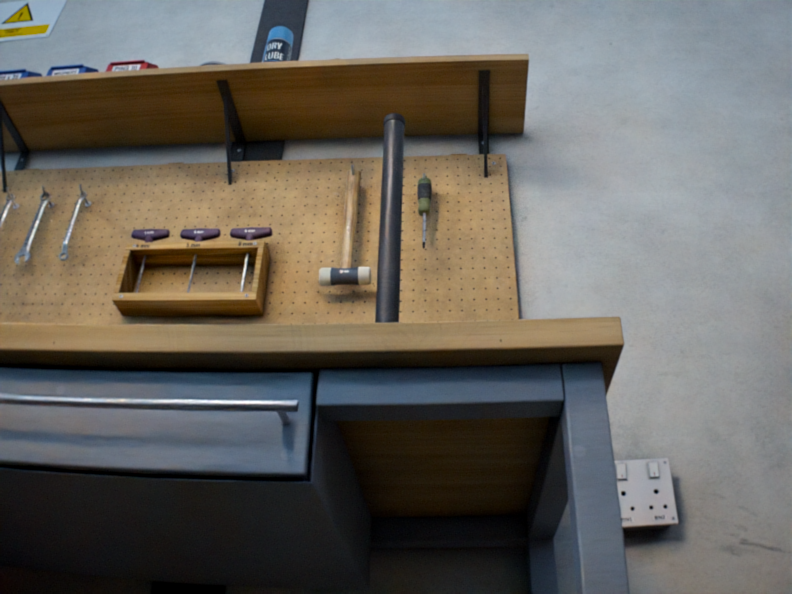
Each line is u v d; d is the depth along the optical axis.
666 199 1.778
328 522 0.894
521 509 1.266
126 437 0.795
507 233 1.699
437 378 0.831
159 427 0.802
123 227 1.743
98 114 1.831
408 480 1.141
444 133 1.902
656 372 1.511
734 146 1.874
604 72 2.049
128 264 1.612
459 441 1.016
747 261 1.664
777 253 1.674
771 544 1.287
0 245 1.721
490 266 1.647
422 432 0.990
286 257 1.678
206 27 2.228
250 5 2.284
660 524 1.284
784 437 1.411
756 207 1.755
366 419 0.845
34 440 0.792
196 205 1.776
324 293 1.618
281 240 1.706
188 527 0.930
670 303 1.607
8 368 0.847
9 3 2.374
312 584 1.187
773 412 1.445
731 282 1.633
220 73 1.738
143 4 2.319
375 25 2.199
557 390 0.817
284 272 1.654
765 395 1.468
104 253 1.698
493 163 1.822
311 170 1.830
